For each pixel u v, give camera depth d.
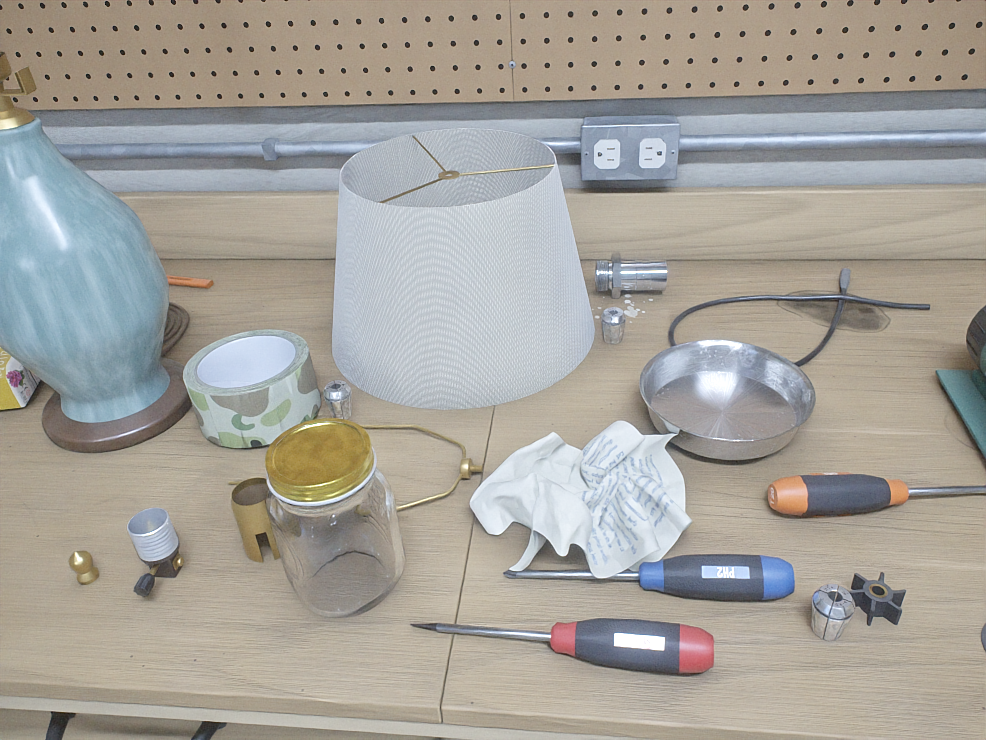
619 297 0.933
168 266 1.062
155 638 0.575
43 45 0.929
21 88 0.621
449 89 0.906
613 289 0.911
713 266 0.982
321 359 0.859
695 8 0.832
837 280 0.938
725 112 0.914
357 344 0.794
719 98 0.906
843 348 0.824
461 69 0.892
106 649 0.569
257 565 0.625
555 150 0.937
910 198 0.924
